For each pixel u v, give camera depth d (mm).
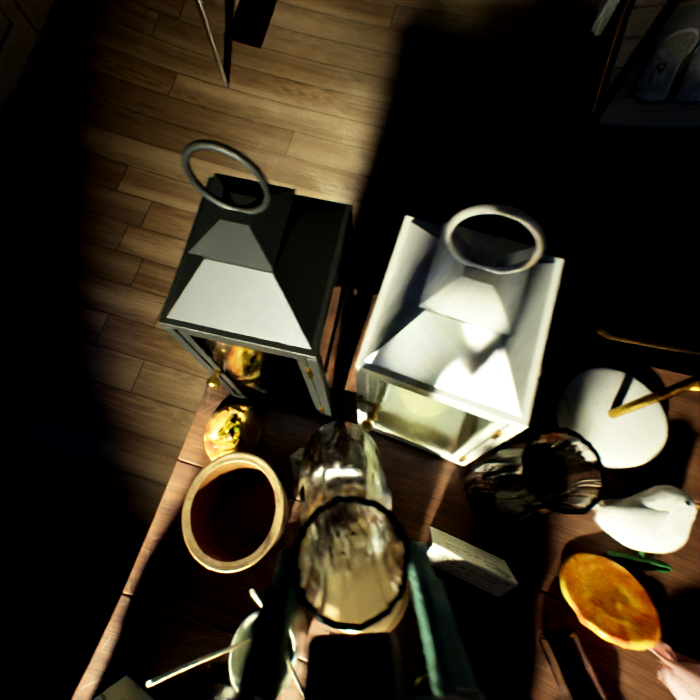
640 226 1576
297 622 481
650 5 1635
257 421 605
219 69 1790
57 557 1323
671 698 519
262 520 577
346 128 1766
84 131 1793
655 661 527
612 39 1638
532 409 610
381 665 146
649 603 506
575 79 1776
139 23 1944
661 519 515
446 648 193
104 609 1277
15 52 1738
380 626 453
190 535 487
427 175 1684
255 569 562
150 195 1700
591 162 1665
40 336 1537
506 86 1789
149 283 1586
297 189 1688
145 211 1679
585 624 503
